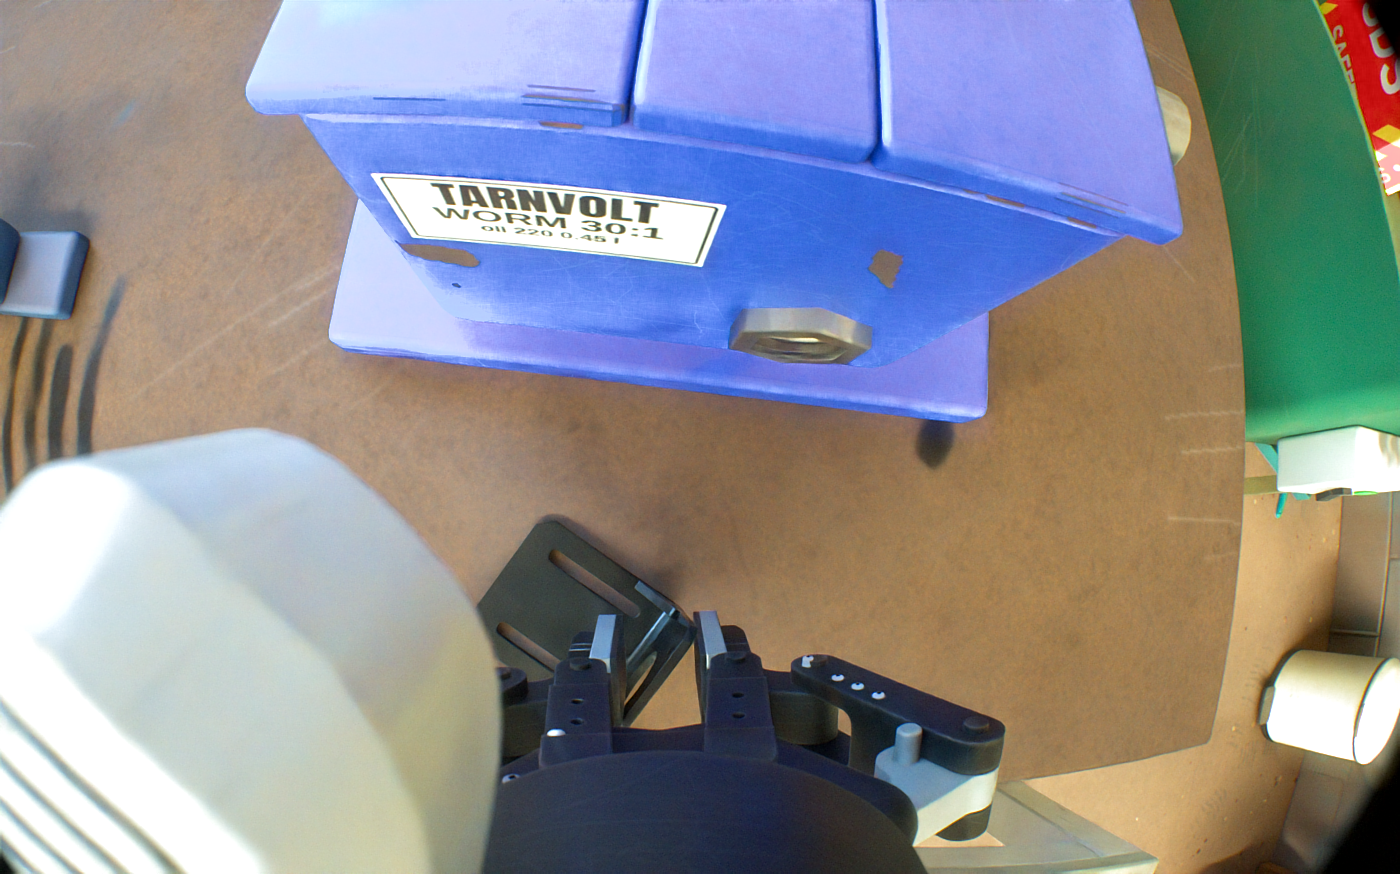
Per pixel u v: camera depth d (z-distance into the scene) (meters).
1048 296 0.264
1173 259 0.274
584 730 0.123
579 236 0.138
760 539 0.241
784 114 0.092
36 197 0.233
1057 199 0.096
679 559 0.238
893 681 0.146
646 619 0.231
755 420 0.247
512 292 0.183
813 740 0.156
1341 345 0.343
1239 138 0.450
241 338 0.235
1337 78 0.312
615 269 0.158
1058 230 0.107
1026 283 0.134
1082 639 0.246
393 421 0.236
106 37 0.247
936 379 0.233
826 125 0.092
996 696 0.240
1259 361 0.439
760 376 0.228
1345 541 1.232
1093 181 0.095
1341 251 0.339
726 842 0.060
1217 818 1.130
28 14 0.245
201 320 0.234
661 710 0.231
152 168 0.240
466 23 0.090
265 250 0.240
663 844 0.059
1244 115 0.438
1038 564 0.248
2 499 0.214
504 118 0.097
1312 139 0.356
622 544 0.237
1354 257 0.325
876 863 0.062
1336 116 0.323
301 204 0.244
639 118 0.093
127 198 0.238
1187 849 1.114
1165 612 0.251
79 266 0.227
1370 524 1.144
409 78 0.088
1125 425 0.260
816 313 0.169
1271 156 0.411
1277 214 0.412
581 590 0.231
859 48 0.094
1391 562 1.038
